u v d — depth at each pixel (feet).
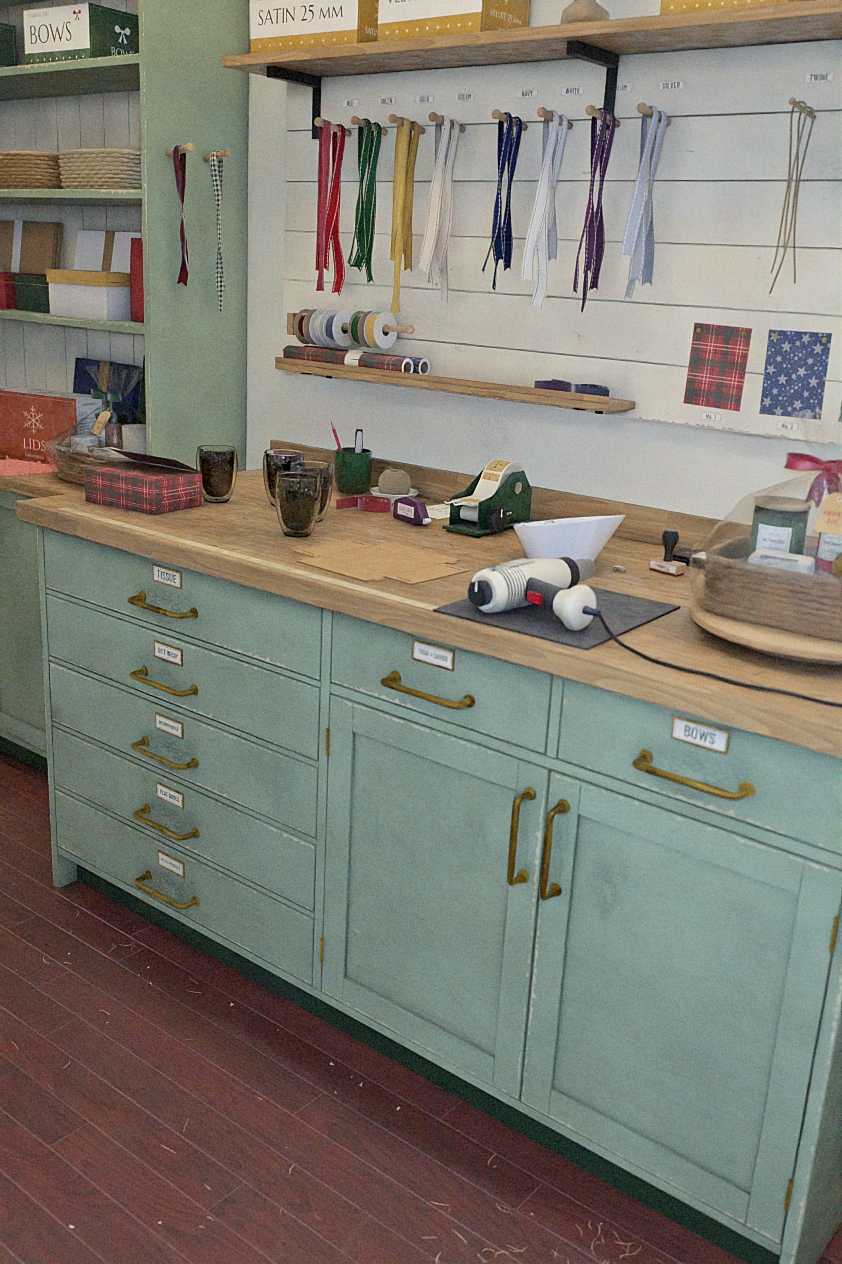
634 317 7.426
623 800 5.479
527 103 7.595
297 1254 5.680
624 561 7.155
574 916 5.827
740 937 5.260
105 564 7.637
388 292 8.610
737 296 6.984
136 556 7.415
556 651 5.408
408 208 8.172
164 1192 6.013
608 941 5.726
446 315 8.328
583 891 5.761
